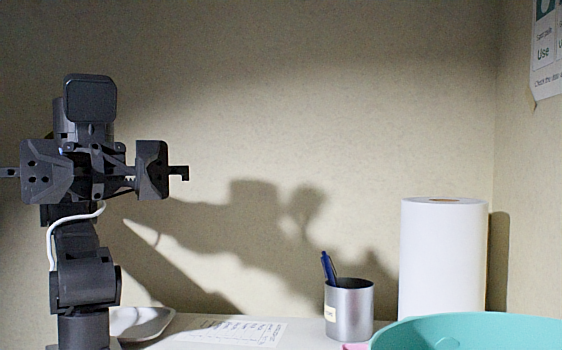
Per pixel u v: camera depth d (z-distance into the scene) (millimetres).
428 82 844
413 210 706
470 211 680
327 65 860
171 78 893
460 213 678
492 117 837
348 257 883
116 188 508
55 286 611
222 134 891
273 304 906
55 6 906
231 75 881
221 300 916
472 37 830
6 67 927
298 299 900
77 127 512
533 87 669
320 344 739
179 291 924
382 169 864
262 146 885
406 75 847
